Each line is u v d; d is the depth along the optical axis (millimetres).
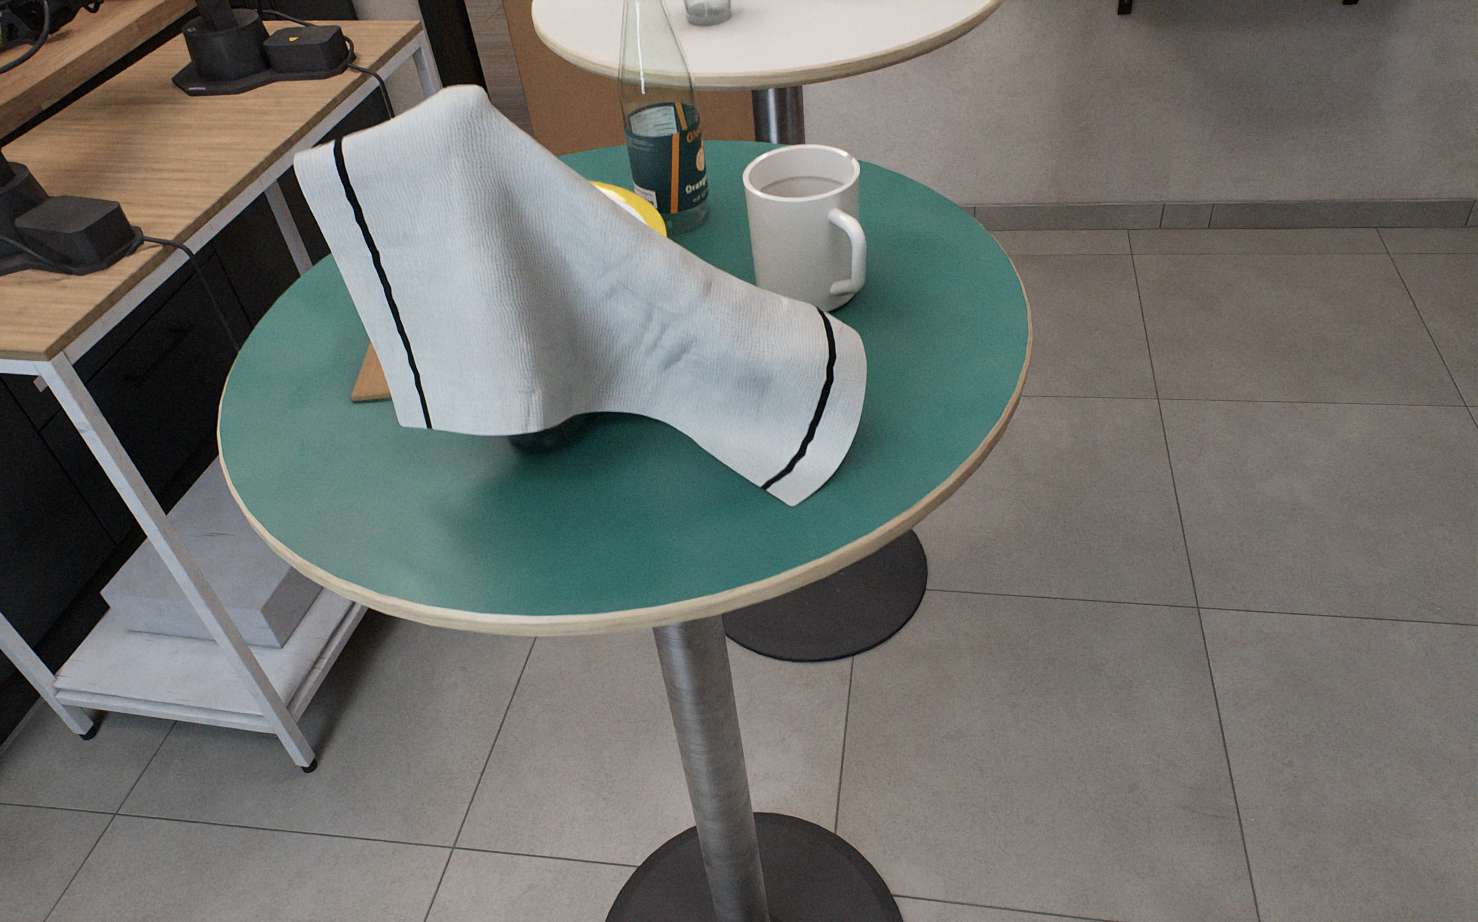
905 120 2811
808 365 635
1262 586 1974
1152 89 2665
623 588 614
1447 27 2478
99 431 1361
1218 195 2817
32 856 1794
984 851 1645
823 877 1611
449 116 571
